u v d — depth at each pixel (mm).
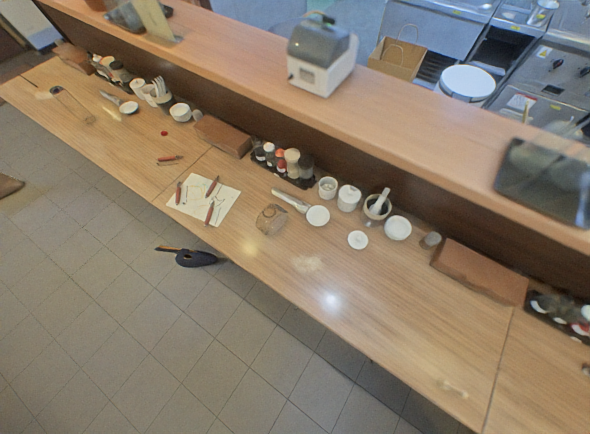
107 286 1589
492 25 1797
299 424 1253
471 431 1221
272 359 1388
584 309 607
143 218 1820
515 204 452
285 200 873
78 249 1710
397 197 817
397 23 1924
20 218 1830
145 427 1253
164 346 1424
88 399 1310
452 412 596
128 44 1034
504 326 684
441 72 2331
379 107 578
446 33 1799
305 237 816
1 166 2066
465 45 1792
